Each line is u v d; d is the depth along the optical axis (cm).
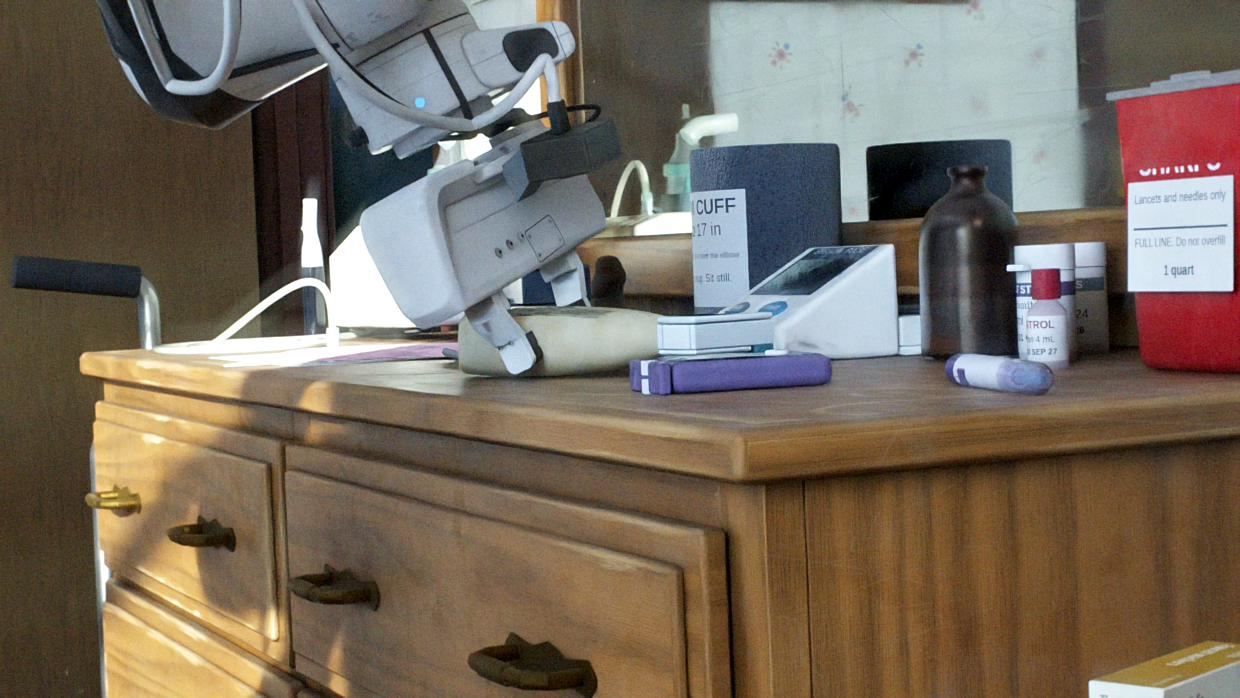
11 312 299.4
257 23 111.9
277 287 321.2
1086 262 125.0
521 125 131.7
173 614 175.7
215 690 159.7
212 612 161.7
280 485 143.6
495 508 108.0
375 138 122.7
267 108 320.2
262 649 149.4
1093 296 125.1
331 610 132.1
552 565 100.1
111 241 305.6
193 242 310.9
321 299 204.9
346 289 202.0
